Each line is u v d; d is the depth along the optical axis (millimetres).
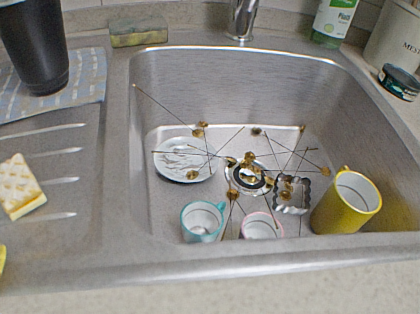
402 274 235
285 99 482
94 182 270
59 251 237
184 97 471
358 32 426
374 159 388
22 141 297
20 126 309
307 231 439
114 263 229
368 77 394
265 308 220
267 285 228
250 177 475
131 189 276
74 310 215
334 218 381
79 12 386
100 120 307
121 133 291
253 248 238
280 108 501
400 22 308
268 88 461
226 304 221
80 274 223
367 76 396
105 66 360
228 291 225
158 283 226
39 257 230
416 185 315
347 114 429
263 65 418
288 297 224
